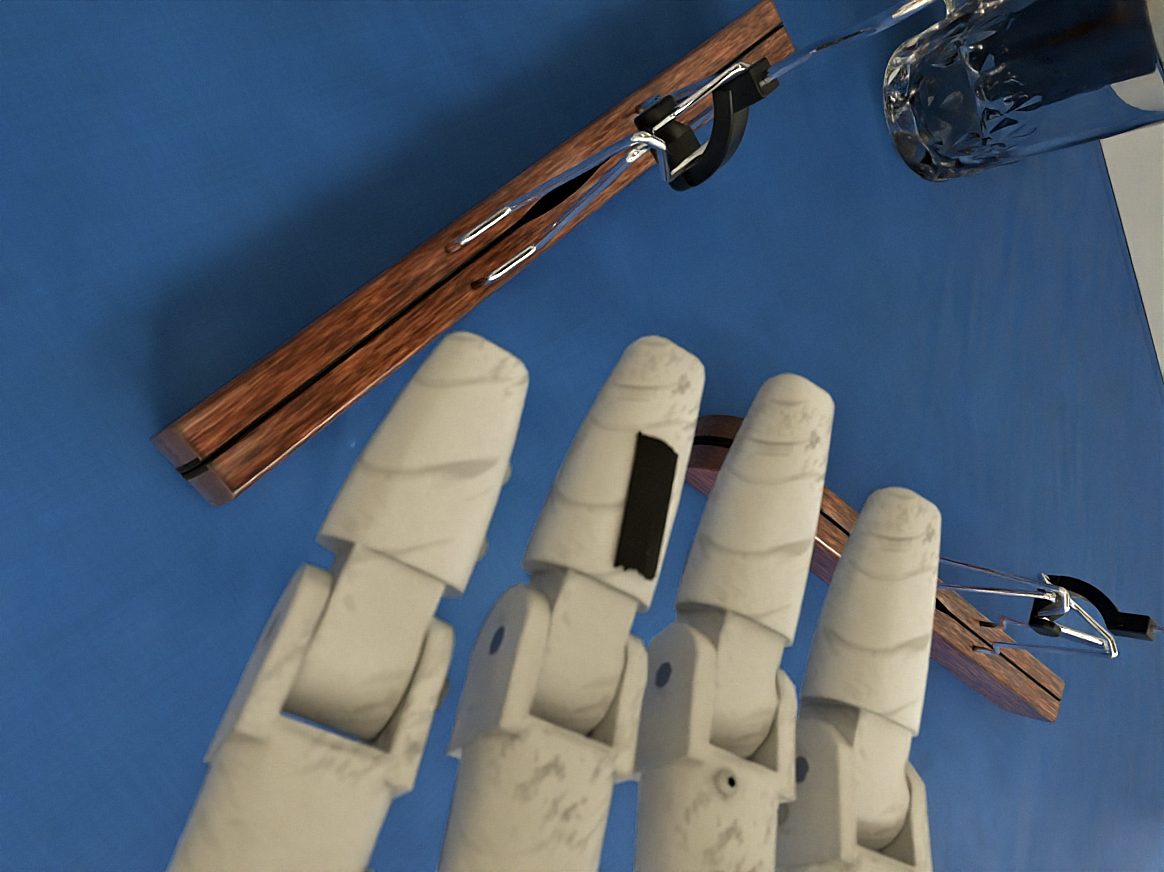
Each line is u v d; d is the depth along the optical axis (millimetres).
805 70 391
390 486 68
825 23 401
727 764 78
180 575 233
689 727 78
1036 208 512
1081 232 545
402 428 71
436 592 69
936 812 436
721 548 90
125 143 228
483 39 293
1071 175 539
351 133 265
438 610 277
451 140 285
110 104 226
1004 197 491
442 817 276
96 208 224
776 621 88
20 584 212
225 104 243
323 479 257
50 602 215
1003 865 471
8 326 212
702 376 91
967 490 460
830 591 101
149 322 230
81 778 218
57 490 217
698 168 220
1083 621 532
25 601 212
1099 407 553
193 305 237
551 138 308
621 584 78
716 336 354
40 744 213
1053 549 513
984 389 473
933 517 102
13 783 210
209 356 239
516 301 298
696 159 225
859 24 157
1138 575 580
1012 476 488
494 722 69
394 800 267
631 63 331
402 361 238
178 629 232
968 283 466
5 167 212
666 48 342
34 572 213
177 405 234
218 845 53
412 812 270
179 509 233
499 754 68
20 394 213
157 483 230
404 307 239
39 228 216
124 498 226
